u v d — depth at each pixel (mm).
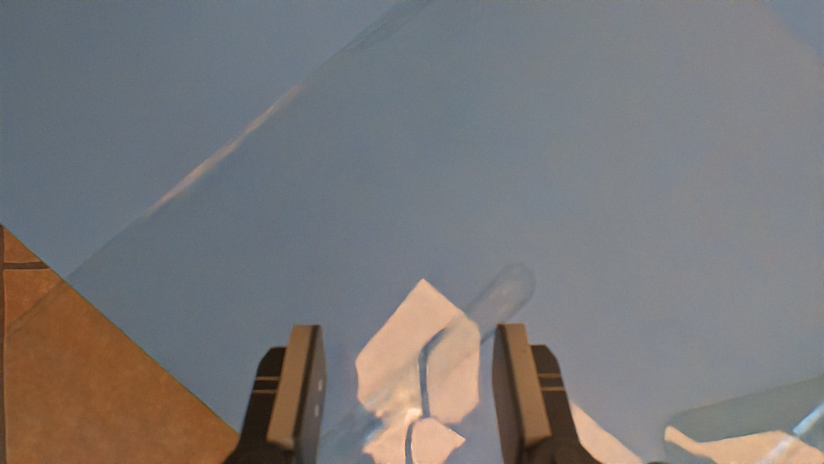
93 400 1161
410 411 434
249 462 119
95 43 456
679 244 446
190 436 1156
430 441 432
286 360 145
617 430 434
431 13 460
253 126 451
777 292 443
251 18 459
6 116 451
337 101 453
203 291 441
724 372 438
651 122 453
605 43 459
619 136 452
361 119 452
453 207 447
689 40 459
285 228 445
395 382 436
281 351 153
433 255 444
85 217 445
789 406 436
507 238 445
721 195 449
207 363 436
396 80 455
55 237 443
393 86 455
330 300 441
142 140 450
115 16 458
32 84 453
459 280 442
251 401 140
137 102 452
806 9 462
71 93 453
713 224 447
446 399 435
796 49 459
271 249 443
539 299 441
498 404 156
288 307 440
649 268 444
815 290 443
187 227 445
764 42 460
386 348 438
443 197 448
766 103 455
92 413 1159
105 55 456
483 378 436
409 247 444
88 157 449
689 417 435
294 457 130
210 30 458
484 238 445
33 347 1169
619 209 448
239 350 437
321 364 159
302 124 452
